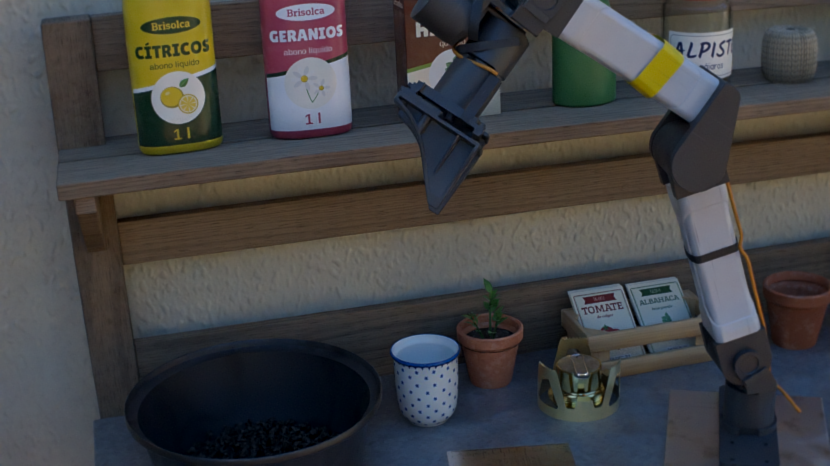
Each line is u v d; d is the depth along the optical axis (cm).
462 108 122.0
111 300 153.1
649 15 160.5
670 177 129.8
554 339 172.5
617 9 159.0
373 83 159.2
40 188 152.4
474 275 172.5
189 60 137.0
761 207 181.2
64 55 141.4
